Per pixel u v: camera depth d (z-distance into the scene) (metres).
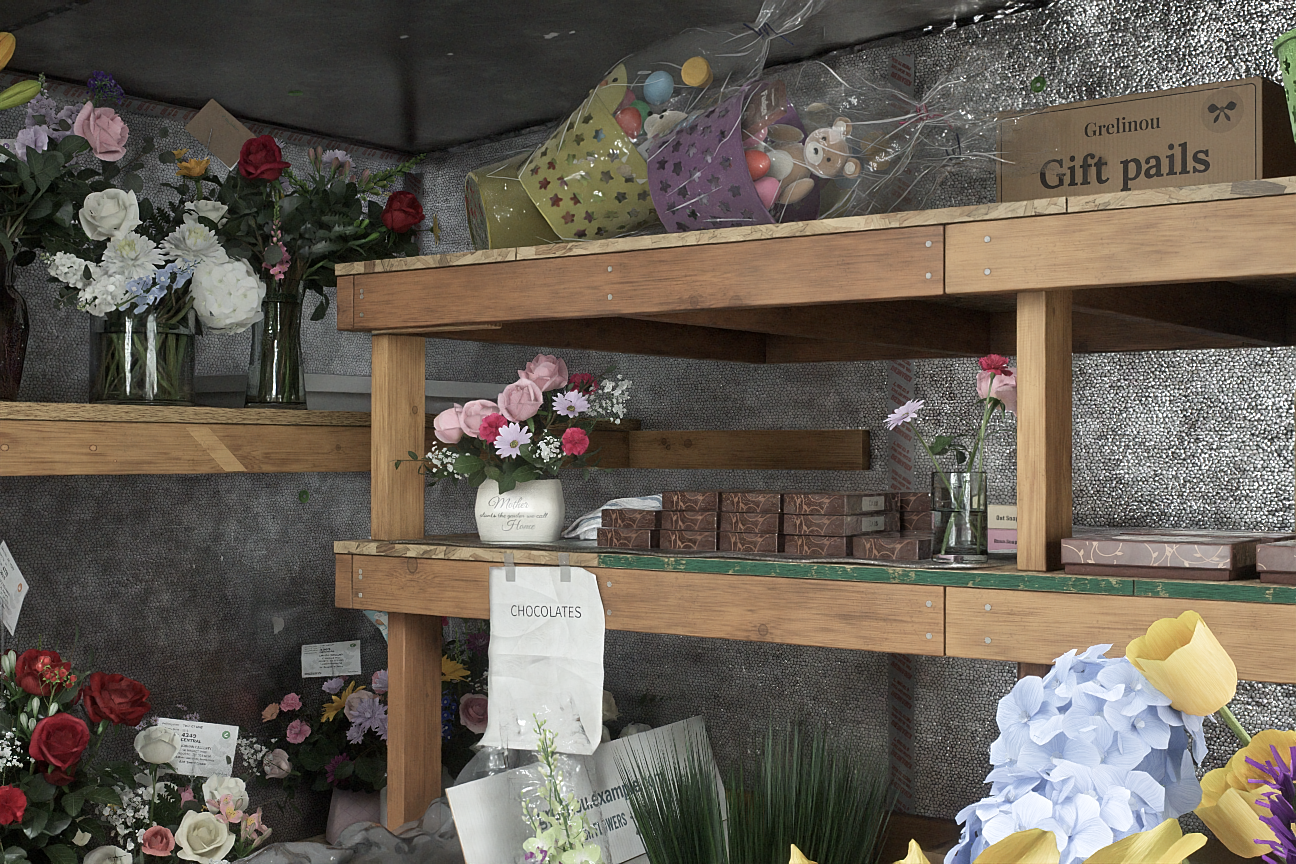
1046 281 1.985
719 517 2.371
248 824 2.886
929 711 3.491
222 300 2.934
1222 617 1.858
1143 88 3.241
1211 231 1.871
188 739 2.976
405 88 3.739
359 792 4.005
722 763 3.795
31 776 2.563
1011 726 1.043
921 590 2.075
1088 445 3.296
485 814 2.185
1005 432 3.401
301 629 4.061
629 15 3.309
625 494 3.968
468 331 2.900
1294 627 1.812
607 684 3.992
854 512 2.261
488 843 2.169
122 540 3.643
